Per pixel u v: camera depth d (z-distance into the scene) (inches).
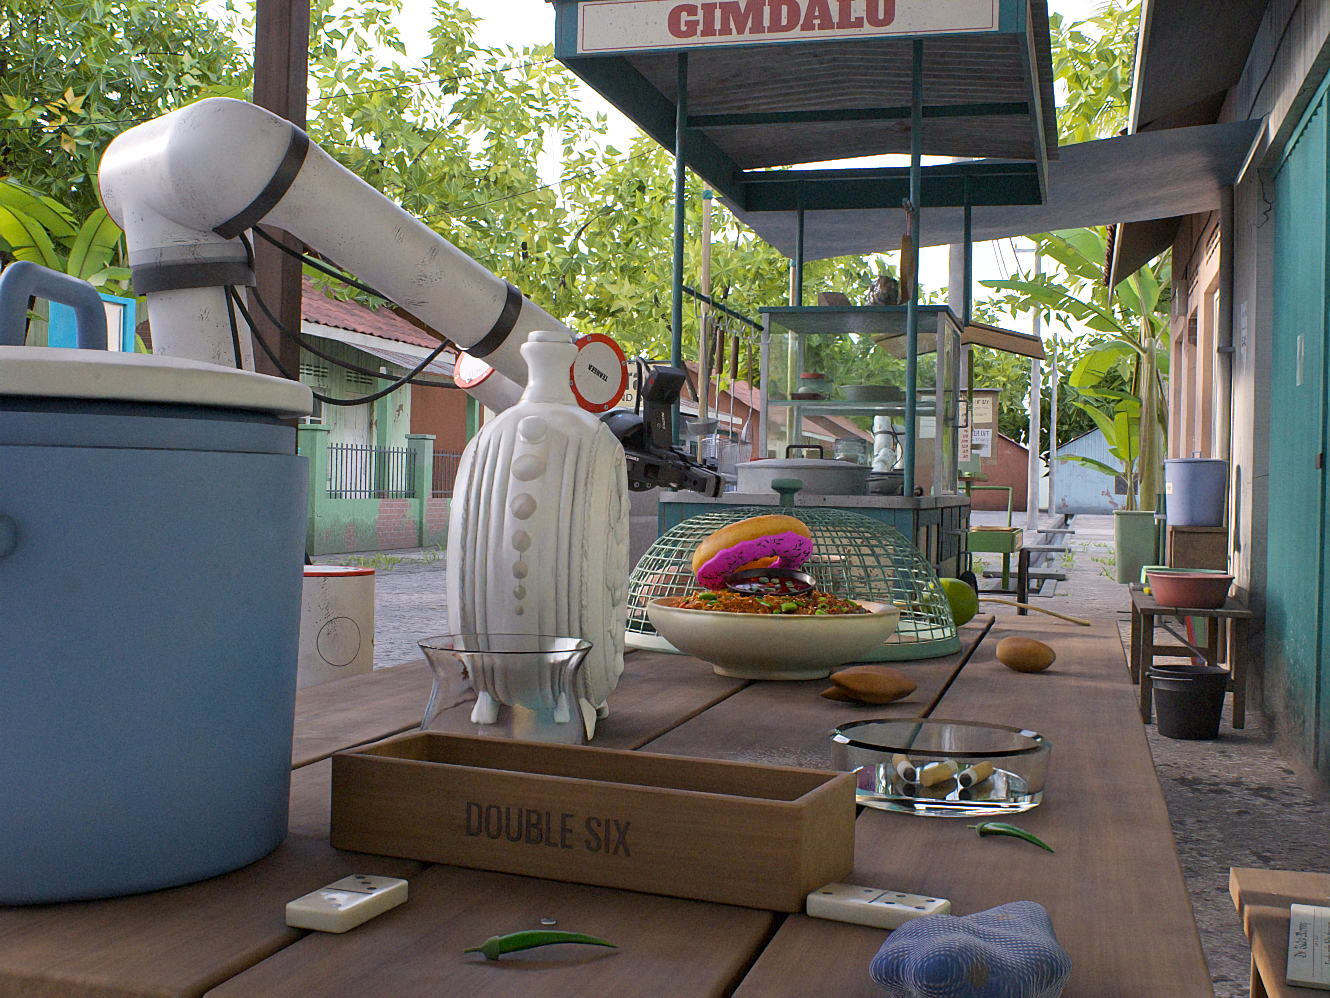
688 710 41.43
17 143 693.39
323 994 17.84
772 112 181.52
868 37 137.35
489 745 26.74
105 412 21.21
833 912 21.38
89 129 632.98
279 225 52.50
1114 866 24.88
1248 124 240.39
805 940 20.48
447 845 23.97
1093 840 26.74
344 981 18.33
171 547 21.56
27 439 20.71
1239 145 252.63
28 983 18.37
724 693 45.07
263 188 51.08
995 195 215.18
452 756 27.04
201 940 19.76
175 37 678.35
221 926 20.42
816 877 22.38
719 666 49.12
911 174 144.71
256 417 23.51
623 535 37.36
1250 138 249.19
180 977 18.26
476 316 56.47
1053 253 596.41
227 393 22.19
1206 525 273.26
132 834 21.40
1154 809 29.49
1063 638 64.47
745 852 21.96
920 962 16.80
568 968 19.07
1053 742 37.32
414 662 50.79
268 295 117.08
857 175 211.65
